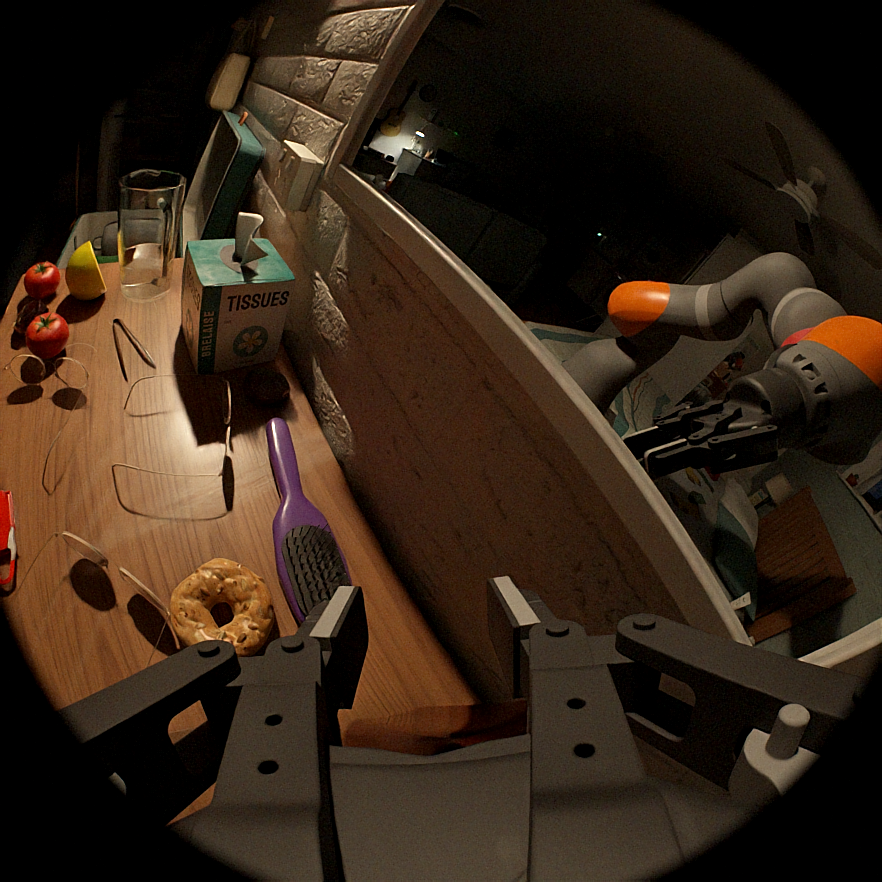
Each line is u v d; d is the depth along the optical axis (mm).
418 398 293
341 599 92
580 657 55
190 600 204
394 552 369
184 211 775
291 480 326
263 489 322
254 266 326
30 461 178
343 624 78
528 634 73
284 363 435
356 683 79
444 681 292
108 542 202
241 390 374
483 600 285
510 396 232
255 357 397
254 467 330
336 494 364
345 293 346
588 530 206
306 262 402
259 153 472
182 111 1994
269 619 235
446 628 332
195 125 1191
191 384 339
